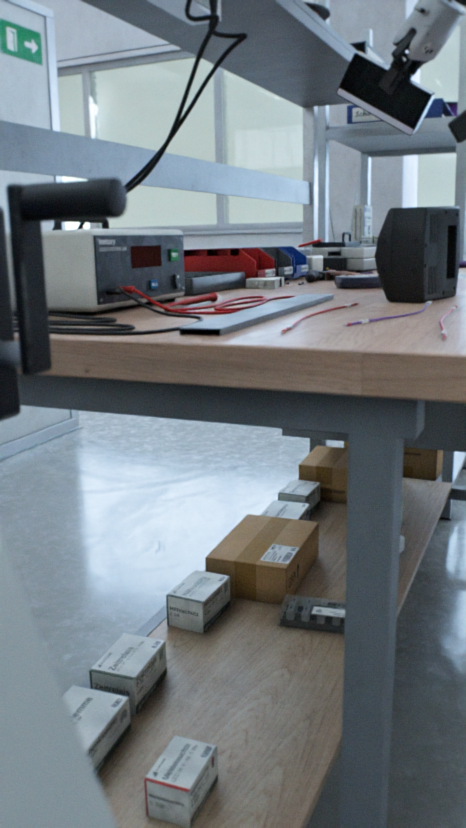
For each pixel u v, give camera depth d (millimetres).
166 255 1088
